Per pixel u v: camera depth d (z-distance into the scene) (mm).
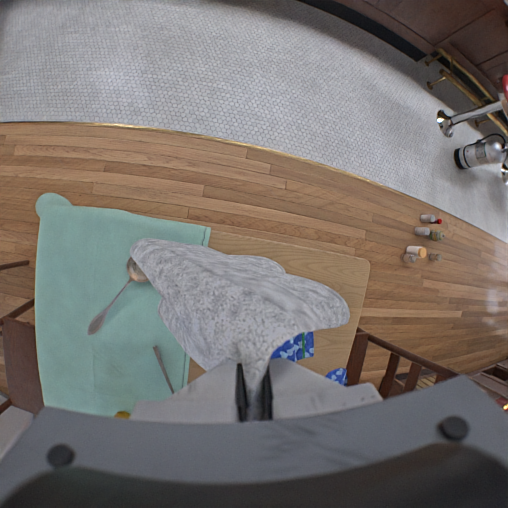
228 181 1198
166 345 467
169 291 155
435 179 1508
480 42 1032
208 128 1147
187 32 1048
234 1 1070
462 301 1722
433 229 1539
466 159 1433
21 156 936
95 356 436
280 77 1192
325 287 186
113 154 1060
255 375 82
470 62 1277
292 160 1256
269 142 1220
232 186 1205
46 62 885
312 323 122
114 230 424
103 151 1047
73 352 425
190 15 1033
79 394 433
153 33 1007
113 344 443
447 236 1587
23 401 648
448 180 1546
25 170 953
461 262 1664
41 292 399
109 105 1020
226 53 1112
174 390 479
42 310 402
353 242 1384
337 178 1323
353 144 1326
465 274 1695
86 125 1007
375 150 1364
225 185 1197
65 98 955
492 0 577
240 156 1198
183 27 1038
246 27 1112
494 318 1945
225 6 1065
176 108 1100
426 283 1569
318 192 1305
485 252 1763
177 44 1048
